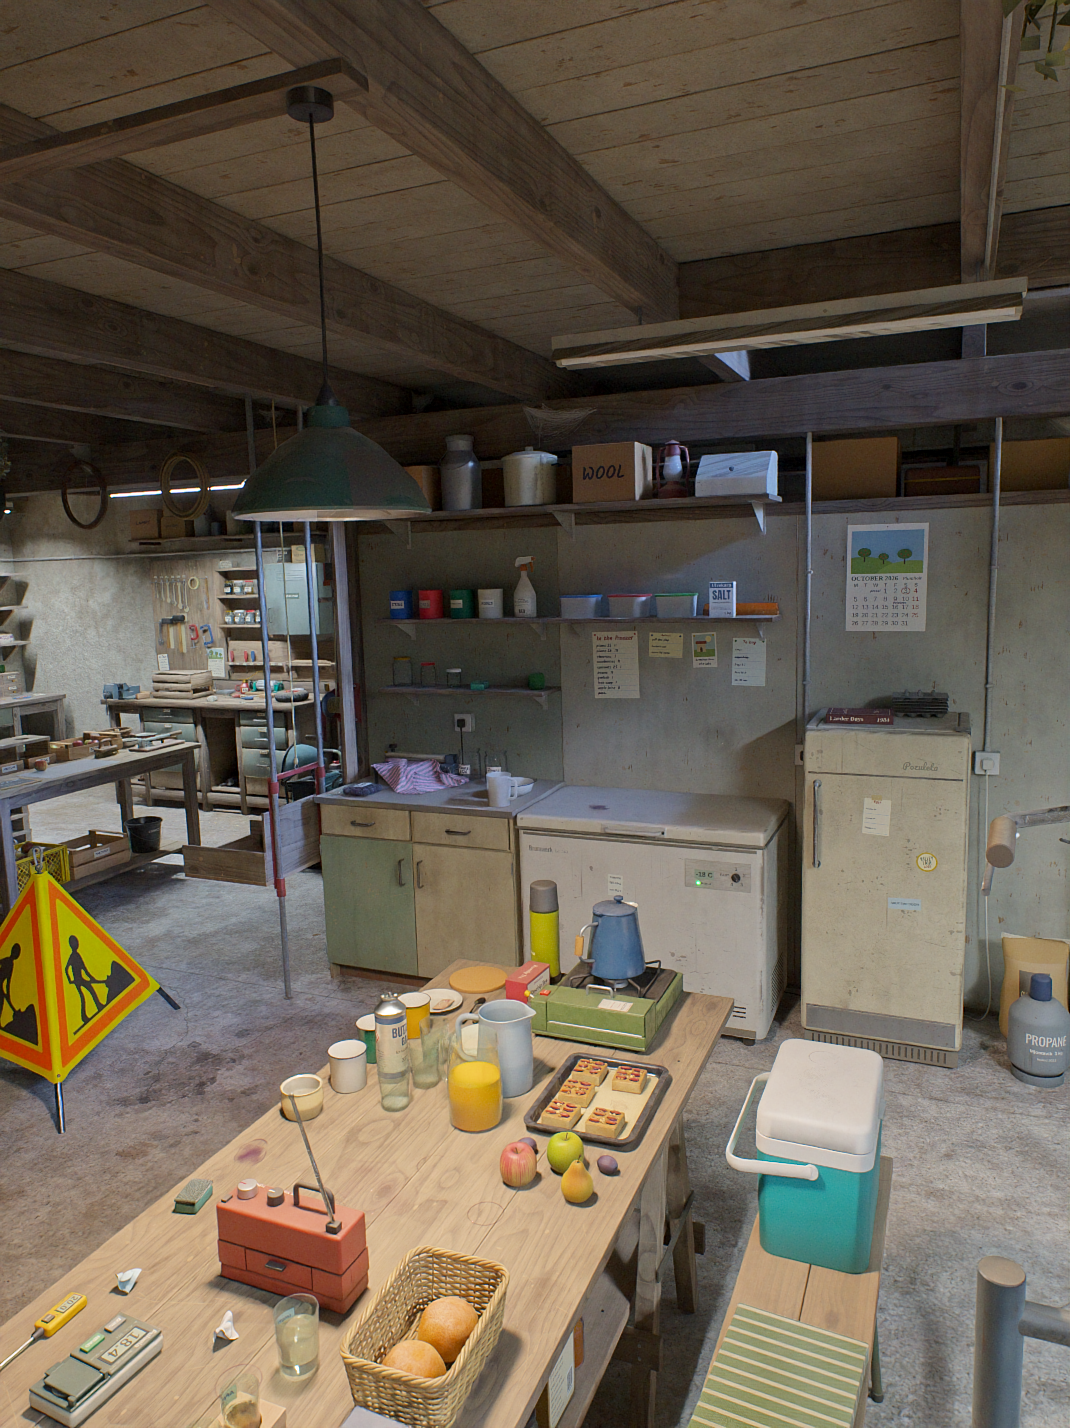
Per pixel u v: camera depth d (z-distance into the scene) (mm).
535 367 4201
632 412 4178
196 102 1485
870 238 2782
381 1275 1548
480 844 4125
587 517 4371
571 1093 2010
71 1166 3156
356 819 4354
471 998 2532
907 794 3470
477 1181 1777
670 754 4375
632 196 2444
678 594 4067
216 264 2408
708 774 4320
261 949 4930
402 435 4618
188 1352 1406
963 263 2462
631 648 4376
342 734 4622
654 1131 1917
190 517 5106
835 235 2789
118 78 1793
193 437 5091
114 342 3225
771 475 3847
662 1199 2145
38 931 3633
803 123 2059
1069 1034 3432
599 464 4016
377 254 2835
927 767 3431
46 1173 3123
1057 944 3681
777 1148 1968
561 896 3986
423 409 5070
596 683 4461
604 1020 2230
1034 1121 3246
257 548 4078
